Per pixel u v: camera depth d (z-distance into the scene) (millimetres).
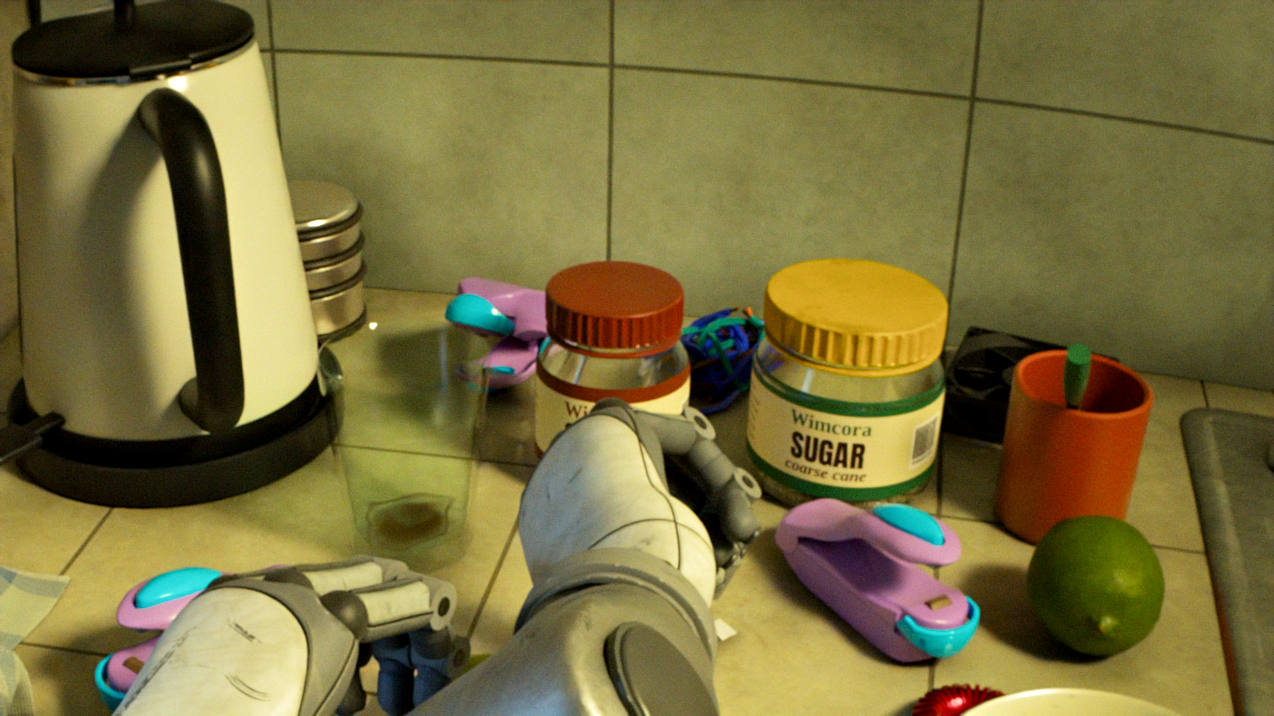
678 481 671
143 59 781
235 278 851
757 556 827
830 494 838
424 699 608
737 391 948
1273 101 838
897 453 822
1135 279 932
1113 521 727
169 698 531
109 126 795
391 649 616
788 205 977
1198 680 730
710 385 949
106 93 787
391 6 976
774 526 848
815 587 794
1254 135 854
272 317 877
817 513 795
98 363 864
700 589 554
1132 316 946
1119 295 941
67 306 855
